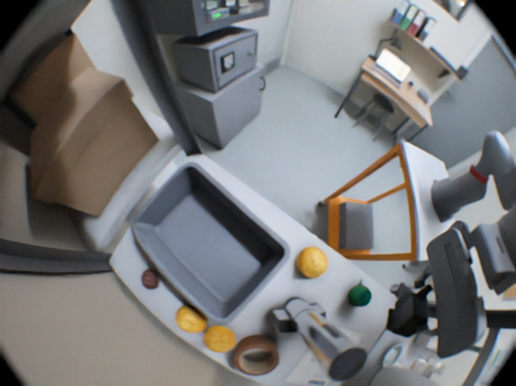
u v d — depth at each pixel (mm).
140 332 239
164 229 371
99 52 350
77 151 179
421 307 151
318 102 1713
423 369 181
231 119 1194
